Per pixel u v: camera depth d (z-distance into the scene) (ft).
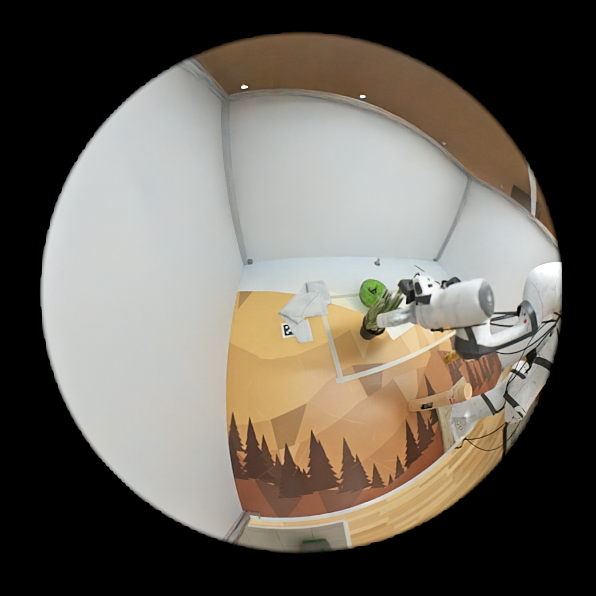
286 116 1.058
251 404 1.263
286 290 2.447
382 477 0.538
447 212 2.297
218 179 1.380
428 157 1.355
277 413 1.221
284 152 1.532
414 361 1.573
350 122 1.139
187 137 0.508
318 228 2.630
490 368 1.031
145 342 0.469
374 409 1.214
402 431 0.941
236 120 0.961
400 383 1.391
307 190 2.061
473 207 1.638
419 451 0.654
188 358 0.853
